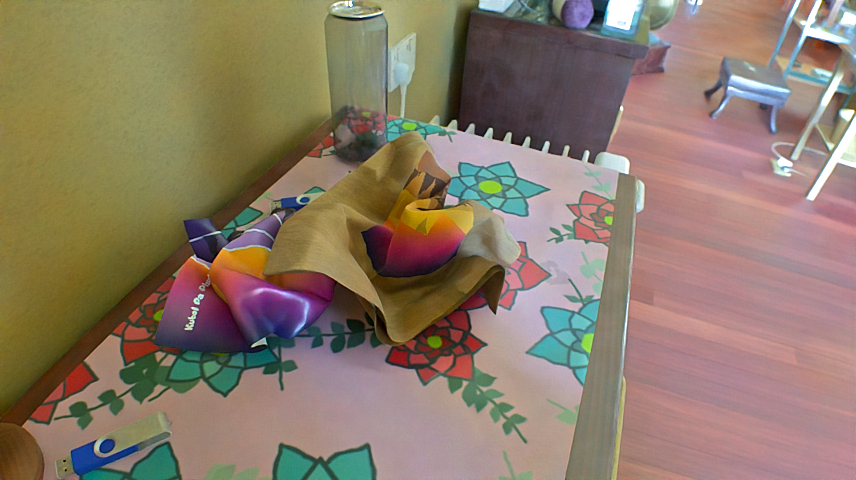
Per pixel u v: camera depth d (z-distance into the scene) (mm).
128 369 342
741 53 3500
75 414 311
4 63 272
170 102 421
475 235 426
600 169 587
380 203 440
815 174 2180
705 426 1168
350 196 448
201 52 438
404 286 408
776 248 1728
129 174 400
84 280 382
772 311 1482
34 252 331
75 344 355
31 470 262
